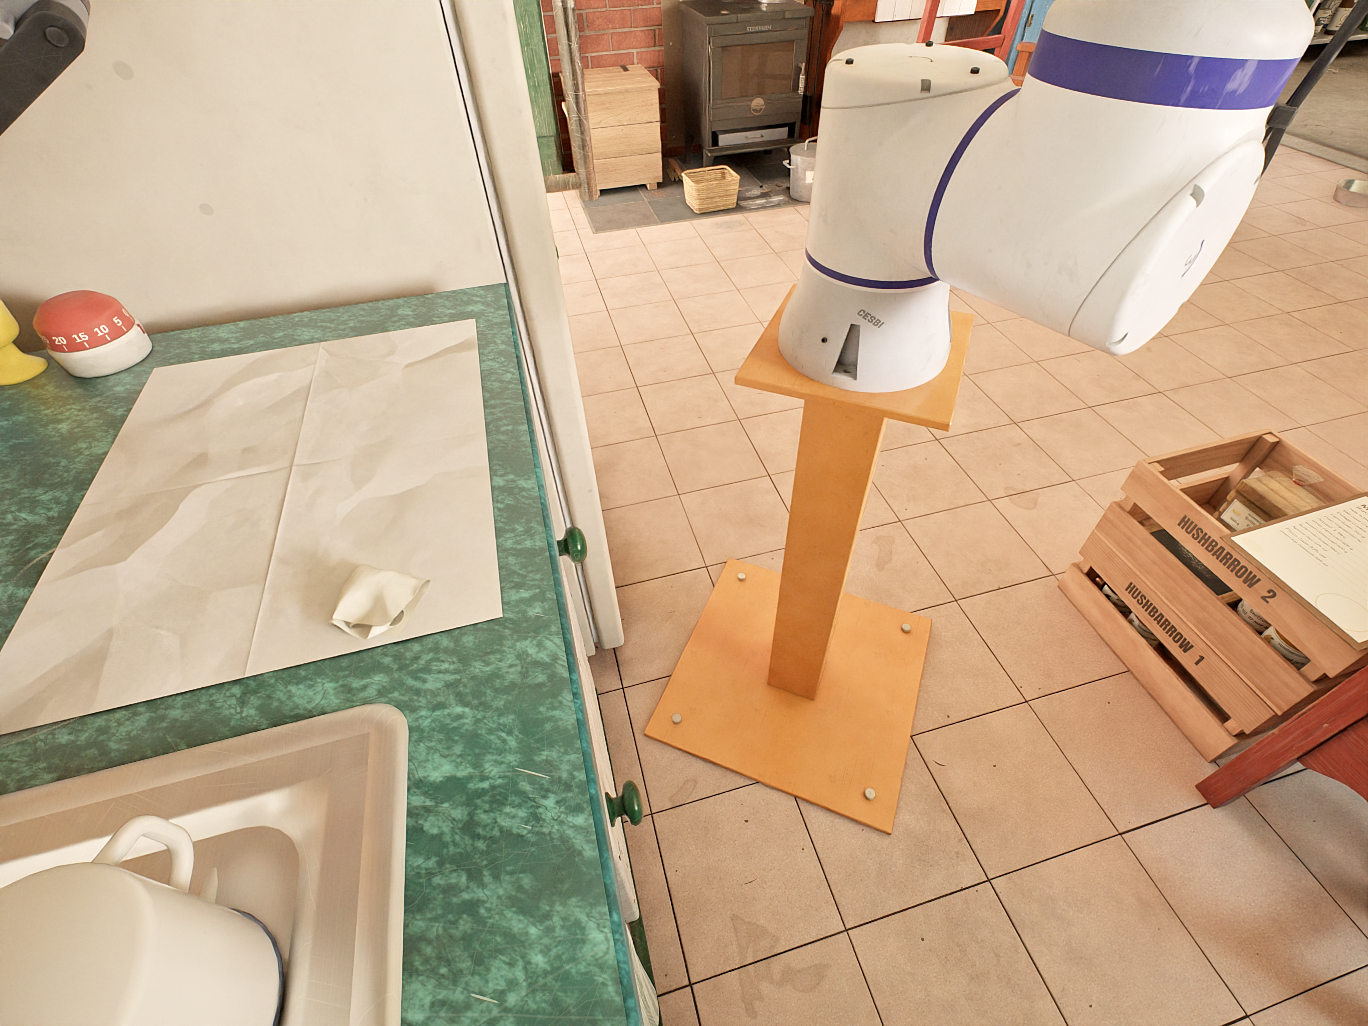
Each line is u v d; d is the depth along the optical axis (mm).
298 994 249
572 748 317
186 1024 205
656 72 3289
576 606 1209
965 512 1652
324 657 355
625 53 3195
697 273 2612
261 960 249
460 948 260
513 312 627
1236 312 2307
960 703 1287
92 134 559
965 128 506
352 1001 247
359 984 250
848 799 1151
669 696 1299
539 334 804
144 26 521
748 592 1475
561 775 308
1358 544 1031
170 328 683
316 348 579
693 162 3517
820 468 862
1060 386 2021
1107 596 1377
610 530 1636
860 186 577
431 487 448
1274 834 1107
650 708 1295
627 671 1354
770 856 1100
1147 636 1309
